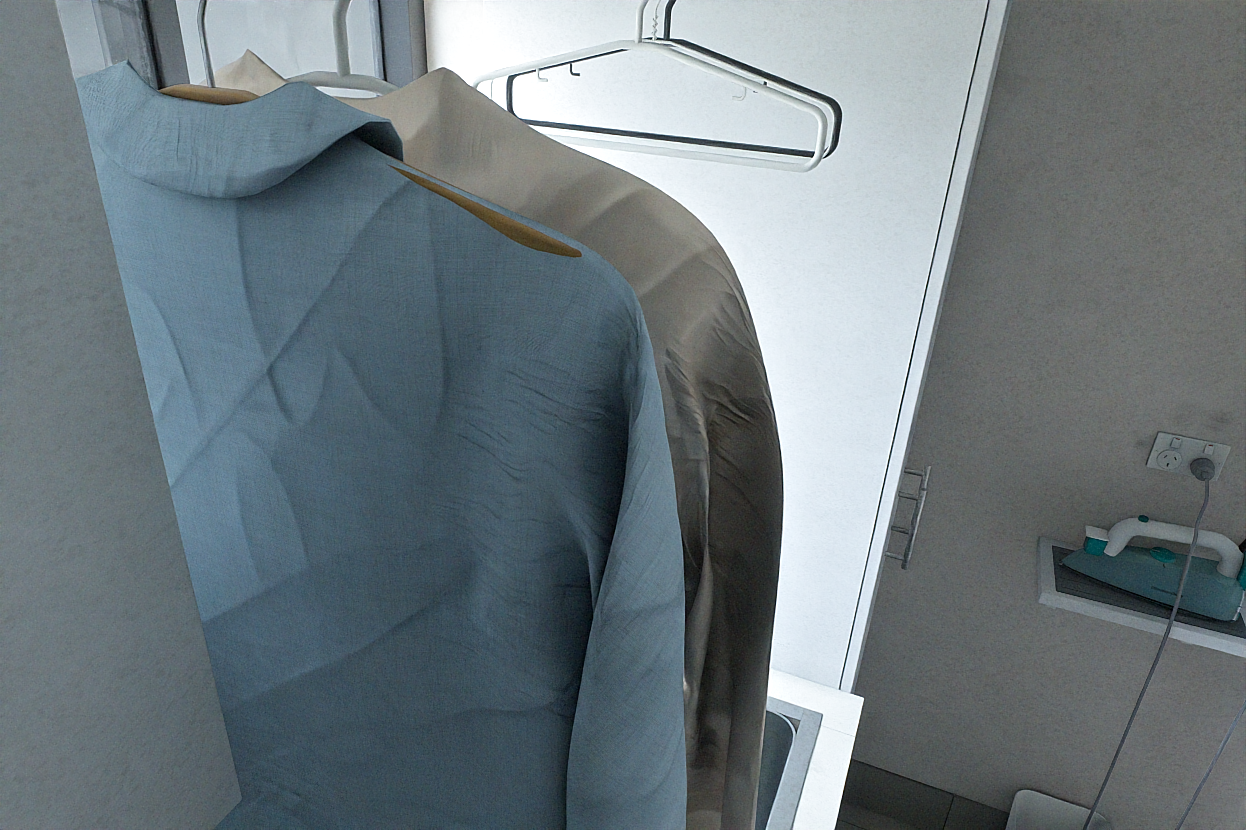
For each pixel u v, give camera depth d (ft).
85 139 1.049
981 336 5.301
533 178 1.542
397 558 1.623
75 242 1.066
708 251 1.487
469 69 4.118
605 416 1.304
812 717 4.203
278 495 1.668
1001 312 5.196
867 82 3.187
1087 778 6.284
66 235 1.053
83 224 1.070
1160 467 5.169
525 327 1.291
